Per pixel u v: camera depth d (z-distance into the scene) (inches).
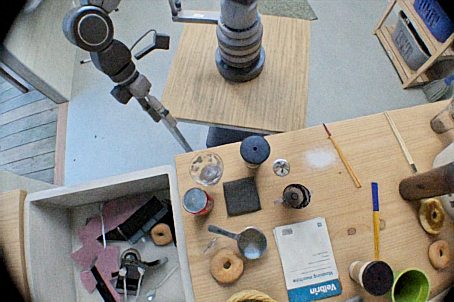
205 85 35.15
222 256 23.34
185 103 34.29
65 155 67.82
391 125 28.00
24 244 25.87
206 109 33.84
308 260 23.59
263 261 23.98
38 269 26.12
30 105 74.73
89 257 32.76
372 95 70.12
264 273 23.59
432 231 22.77
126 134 69.11
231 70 33.69
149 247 34.02
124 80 13.25
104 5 10.30
